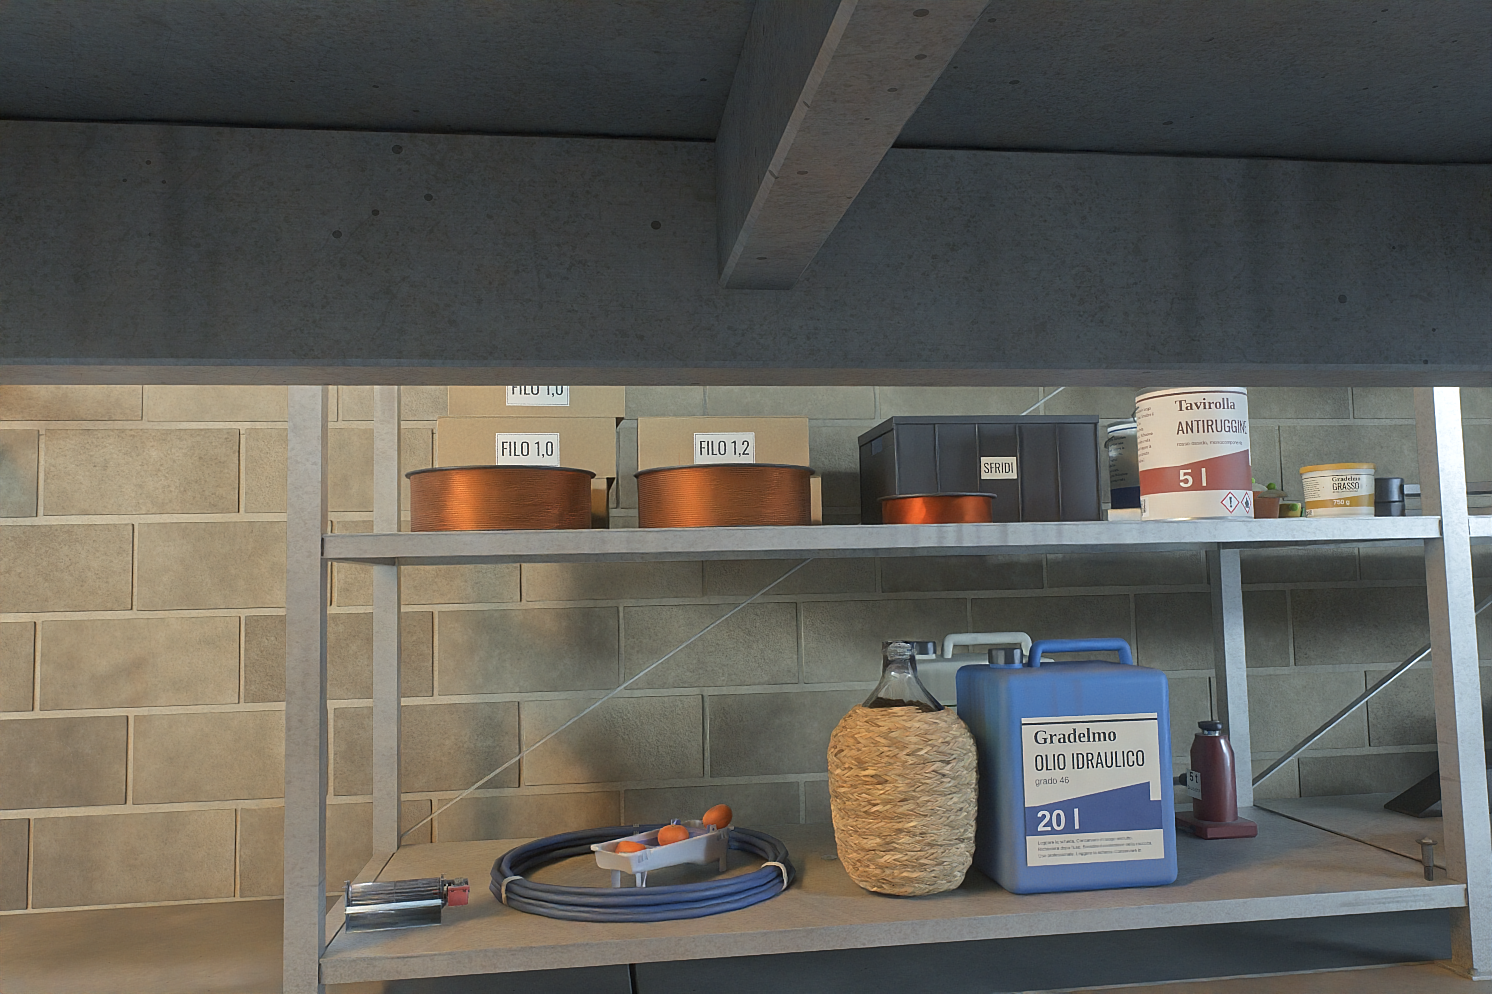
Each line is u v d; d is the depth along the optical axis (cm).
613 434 203.4
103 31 46.4
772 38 40.9
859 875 178.7
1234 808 215.2
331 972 155.3
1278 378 65.2
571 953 159.8
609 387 205.2
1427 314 63.7
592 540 164.8
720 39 48.3
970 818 178.5
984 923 168.2
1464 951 179.8
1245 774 244.5
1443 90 55.1
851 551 237.6
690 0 45.0
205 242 54.9
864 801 176.1
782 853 191.7
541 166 57.4
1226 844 208.7
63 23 45.7
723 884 174.4
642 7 45.4
